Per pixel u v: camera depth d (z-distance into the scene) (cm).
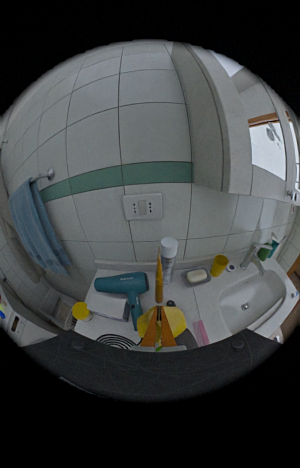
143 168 26.7
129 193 30.0
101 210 32.5
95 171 26.8
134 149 24.3
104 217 33.6
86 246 40.0
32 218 23.8
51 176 25.5
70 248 41.5
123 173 27.4
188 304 27.7
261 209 29.7
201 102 10.6
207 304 25.9
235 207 30.5
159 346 14.4
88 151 23.8
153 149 24.2
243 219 32.5
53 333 20.8
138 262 42.1
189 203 30.9
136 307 24.9
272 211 29.5
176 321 17.9
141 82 12.2
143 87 13.6
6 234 24.7
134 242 37.9
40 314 39.2
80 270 49.5
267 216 31.0
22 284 35.7
